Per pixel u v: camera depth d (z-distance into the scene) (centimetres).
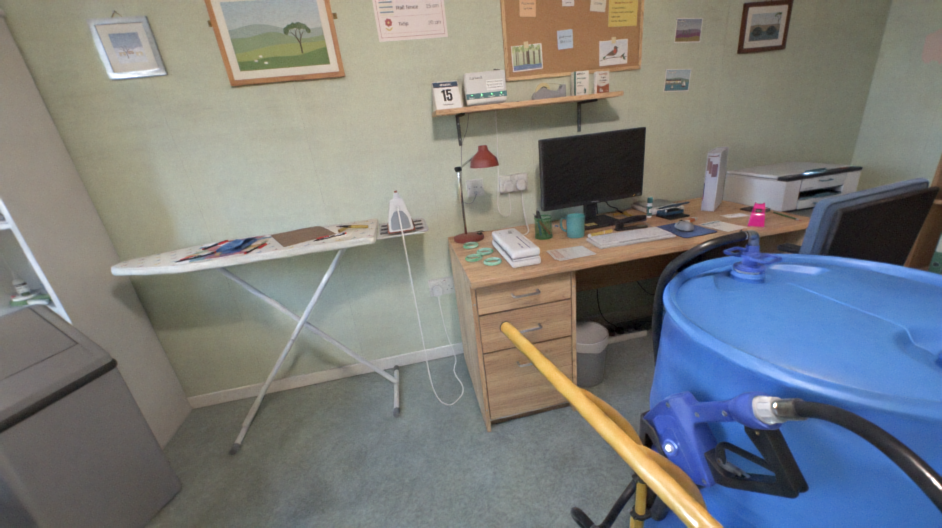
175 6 144.1
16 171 129.4
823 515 49.8
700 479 55.1
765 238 180.2
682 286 76.3
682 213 183.1
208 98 156.1
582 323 192.0
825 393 45.2
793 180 174.3
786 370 48.2
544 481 138.0
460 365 211.1
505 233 161.6
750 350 54.1
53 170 143.3
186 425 187.9
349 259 190.9
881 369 46.5
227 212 172.1
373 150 175.7
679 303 70.1
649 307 238.7
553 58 177.2
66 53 142.3
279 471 155.0
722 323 60.2
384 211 186.3
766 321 58.2
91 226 155.9
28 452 107.4
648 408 166.1
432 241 196.5
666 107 197.6
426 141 179.1
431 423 171.5
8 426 103.3
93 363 123.0
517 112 183.1
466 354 200.1
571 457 146.5
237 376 199.9
